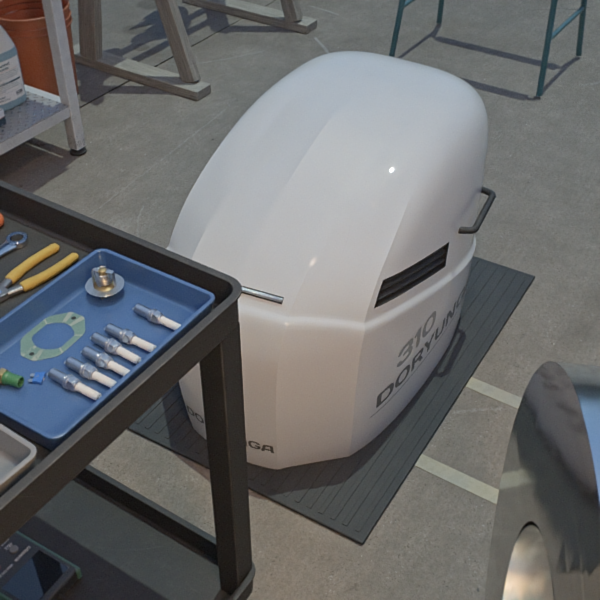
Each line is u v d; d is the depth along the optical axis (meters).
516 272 2.582
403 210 1.801
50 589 1.563
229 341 1.202
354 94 1.968
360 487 1.967
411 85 1.992
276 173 1.860
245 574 1.555
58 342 1.154
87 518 1.718
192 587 1.600
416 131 1.882
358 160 1.844
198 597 1.585
